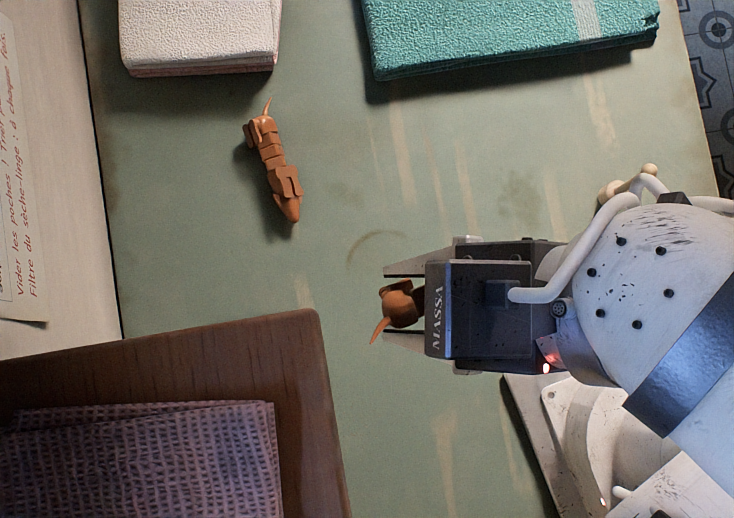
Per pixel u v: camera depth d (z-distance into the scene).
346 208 0.749
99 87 0.762
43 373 0.327
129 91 0.762
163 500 0.308
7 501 0.307
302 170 0.753
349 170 0.753
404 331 0.508
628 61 0.765
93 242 0.705
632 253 0.327
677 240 0.320
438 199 0.750
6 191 0.536
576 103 0.761
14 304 0.519
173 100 0.761
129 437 0.310
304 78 0.763
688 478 0.456
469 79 0.763
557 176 0.753
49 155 0.632
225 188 0.751
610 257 0.333
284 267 0.743
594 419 0.644
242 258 0.744
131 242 0.746
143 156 0.755
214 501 0.308
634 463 0.601
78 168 0.698
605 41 0.760
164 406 0.315
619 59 0.765
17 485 0.308
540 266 0.423
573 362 0.402
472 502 0.720
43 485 0.309
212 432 0.310
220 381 0.327
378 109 0.760
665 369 0.302
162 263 0.744
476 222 0.748
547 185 0.752
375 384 0.732
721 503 0.440
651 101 0.761
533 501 0.720
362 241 0.746
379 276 0.743
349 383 0.732
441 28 0.747
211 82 0.763
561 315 0.396
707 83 1.690
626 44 0.767
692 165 0.754
